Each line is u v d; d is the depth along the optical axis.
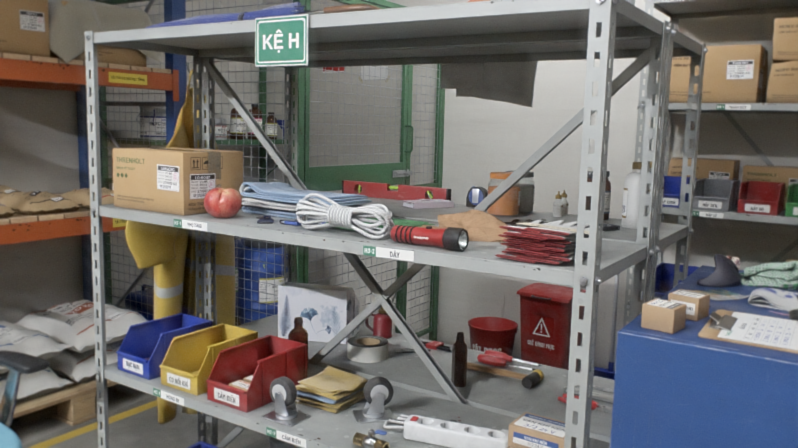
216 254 2.476
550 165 3.921
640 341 1.250
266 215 1.824
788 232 3.315
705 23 3.422
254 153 5.032
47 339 3.109
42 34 2.866
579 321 1.276
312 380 1.915
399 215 2.014
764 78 3.060
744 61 2.901
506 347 3.913
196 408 1.890
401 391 1.992
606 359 3.854
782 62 2.894
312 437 1.684
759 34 3.301
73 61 2.962
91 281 3.946
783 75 2.830
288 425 1.742
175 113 3.423
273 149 2.232
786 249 3.304
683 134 3.526
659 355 1.234
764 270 1.722
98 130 2.052
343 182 2.565
